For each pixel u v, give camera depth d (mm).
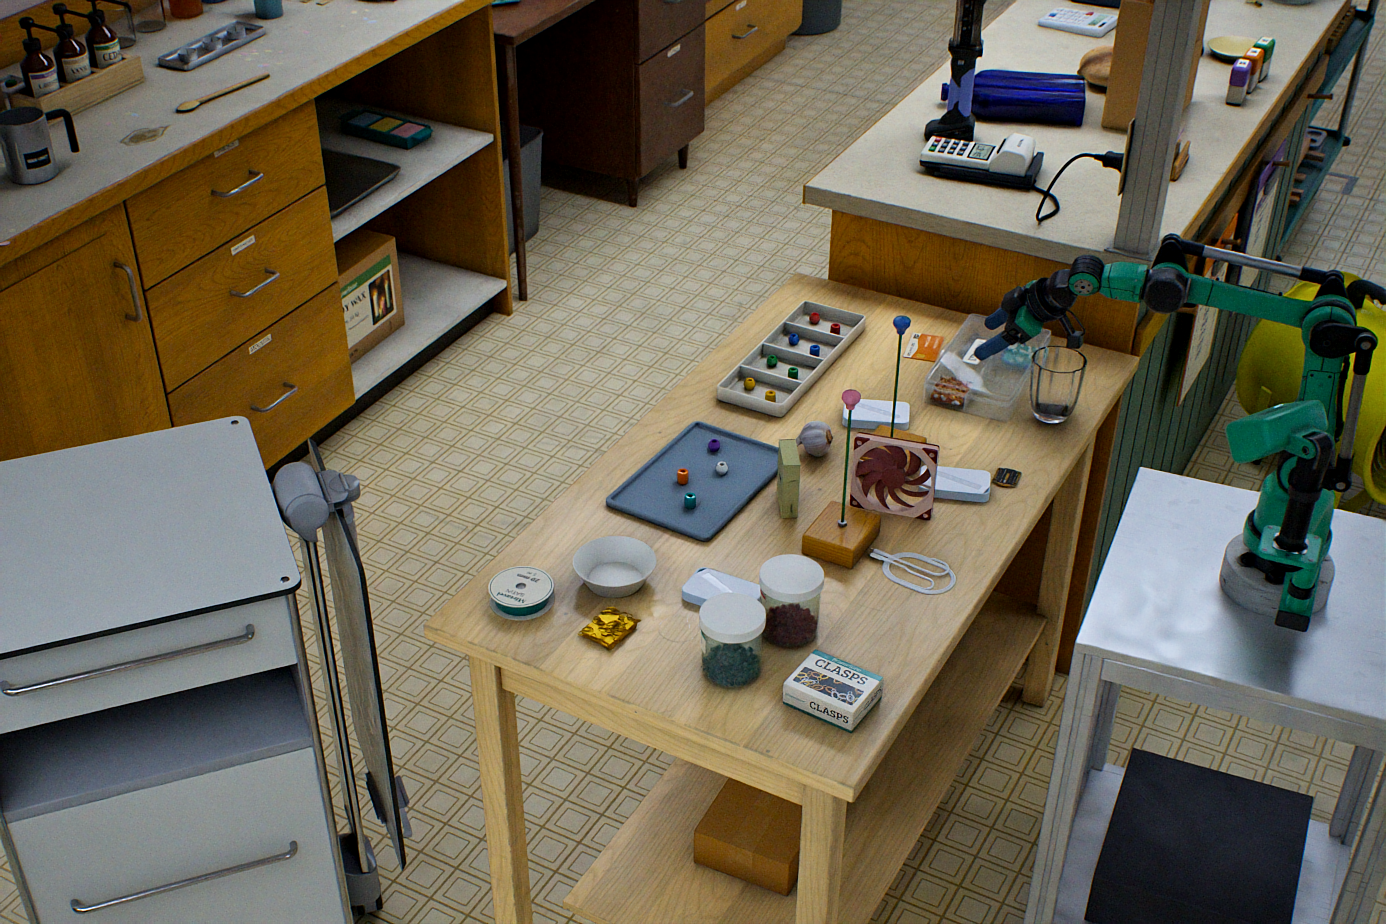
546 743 3153
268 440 3686
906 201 2924
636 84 4707
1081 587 3160
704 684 2164
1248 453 1832
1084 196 2931
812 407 2694
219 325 3435
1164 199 2726
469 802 3033
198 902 2395
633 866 2614
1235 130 3150
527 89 4907
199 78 3422
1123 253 2752
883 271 3011
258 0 3668
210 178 3286
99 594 2110
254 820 2344
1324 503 1950
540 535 2427
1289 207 4540
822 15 6053
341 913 2509
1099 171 3013
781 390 2728
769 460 2565
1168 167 2680
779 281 4600
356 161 4007
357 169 3990
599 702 2166
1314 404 1827
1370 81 5685
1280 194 3900
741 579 2314
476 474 3870
